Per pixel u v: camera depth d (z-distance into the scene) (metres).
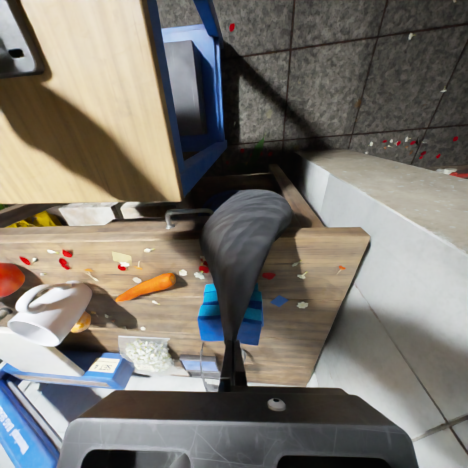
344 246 0.267
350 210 0.379
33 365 0.479
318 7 0.603
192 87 0.559
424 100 0.706
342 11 0.603
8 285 0.341
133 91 0.190
